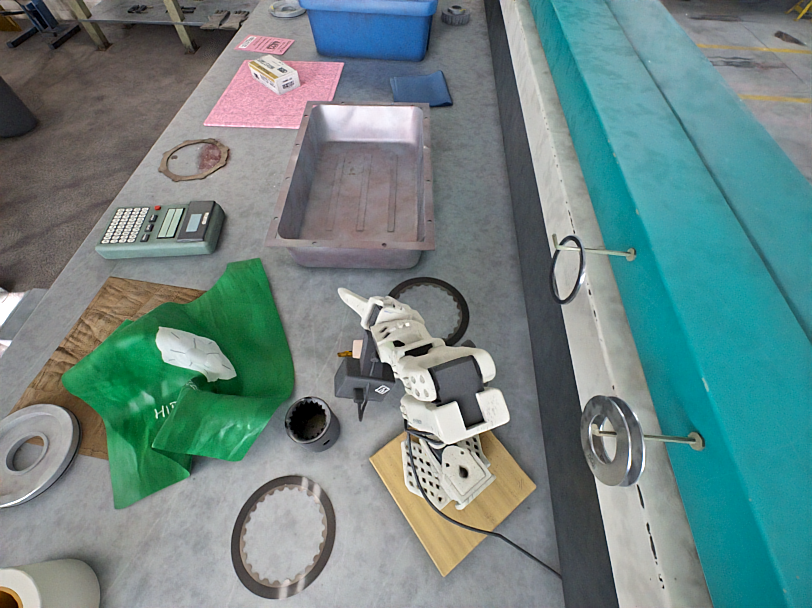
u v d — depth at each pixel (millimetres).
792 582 168
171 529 407
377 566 390
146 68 2795
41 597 317
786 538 178
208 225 612
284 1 1199
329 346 532
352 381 408
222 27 2684
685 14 3472
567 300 319
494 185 728
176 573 385
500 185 728
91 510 416
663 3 3616
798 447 201
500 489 416
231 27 2669
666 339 258
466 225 667
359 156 772
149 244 593
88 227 1879
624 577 246
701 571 215
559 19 516
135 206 640
